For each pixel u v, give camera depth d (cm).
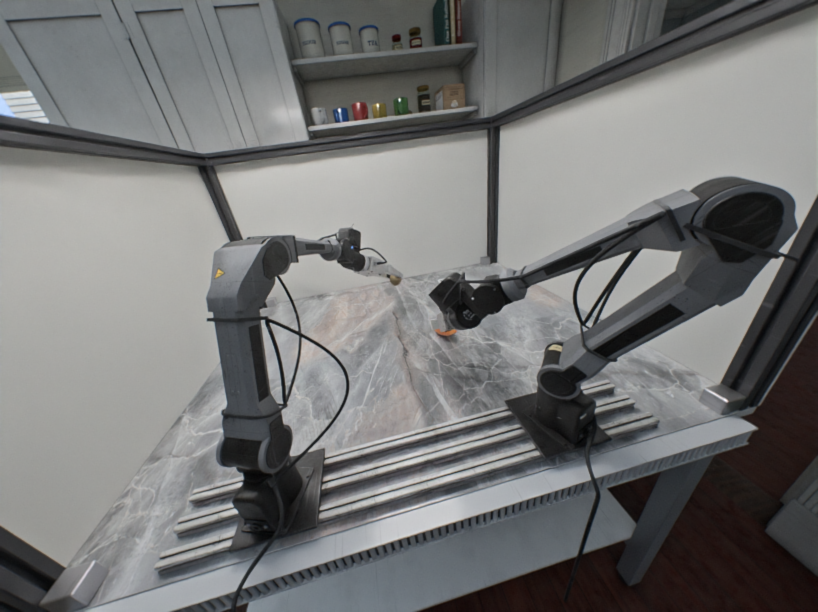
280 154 99.6
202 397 71.8
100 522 45.9
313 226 115.8
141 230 66.5
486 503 40.8
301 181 107.9
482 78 139.1
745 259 24.5
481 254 136.7
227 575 37.3
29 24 103.1
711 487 104.8
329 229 117.6
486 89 138.9
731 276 25.9
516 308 91.9
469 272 128.7
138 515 46.1
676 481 61.2
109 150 57.8
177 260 76.8
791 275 39.4
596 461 44.2
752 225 23.4
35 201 46.0
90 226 54.3
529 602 84.2
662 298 30.8
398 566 79.0
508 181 112.0
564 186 82.8
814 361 151.6
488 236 131.8
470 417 52.4
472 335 80.9
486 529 84.1
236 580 36.7
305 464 47.6
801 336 42.1
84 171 55.4
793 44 37.6
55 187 49.4
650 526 70.7
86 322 50.0
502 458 44.5
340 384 69.0
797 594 78.9
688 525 95.6
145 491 49.8
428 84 160.0
